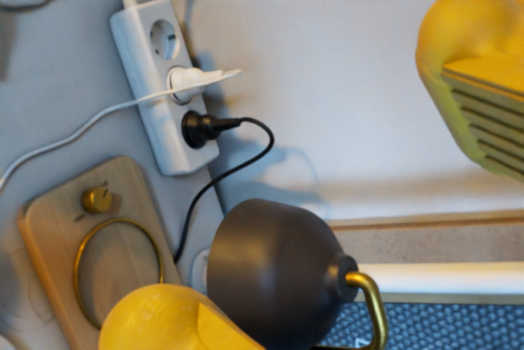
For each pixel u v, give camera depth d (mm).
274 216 436
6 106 503
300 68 624
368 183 634
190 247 665
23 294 501
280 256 415
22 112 515
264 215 439
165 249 613
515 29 128
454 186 586
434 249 605
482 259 582
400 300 789
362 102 603
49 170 532
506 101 118
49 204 511
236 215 445
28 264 507
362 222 656
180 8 673
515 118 120
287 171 681
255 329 419
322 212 678
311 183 671
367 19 568
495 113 126
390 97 586
